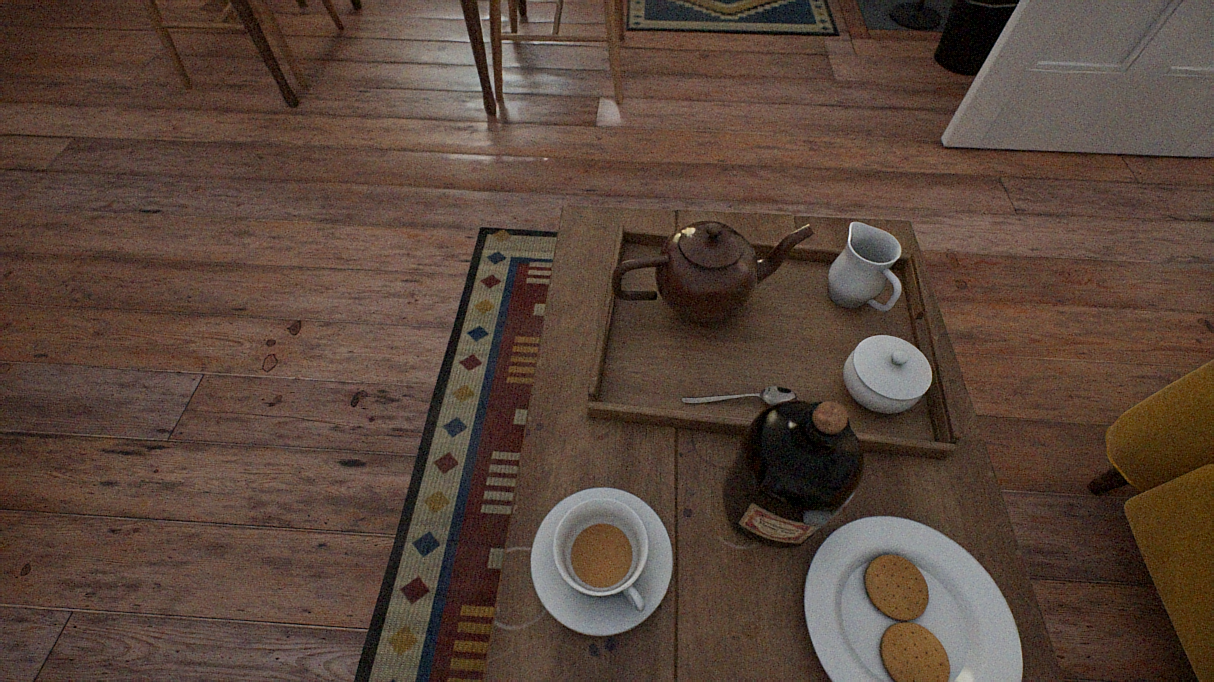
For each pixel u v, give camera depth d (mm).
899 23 2079
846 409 662
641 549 528
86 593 975
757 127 1729
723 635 532
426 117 1753
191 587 981
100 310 1323
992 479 620
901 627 525
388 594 969
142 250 1432
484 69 1629
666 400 668
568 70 1905
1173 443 862
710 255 640
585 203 1534
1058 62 1447
